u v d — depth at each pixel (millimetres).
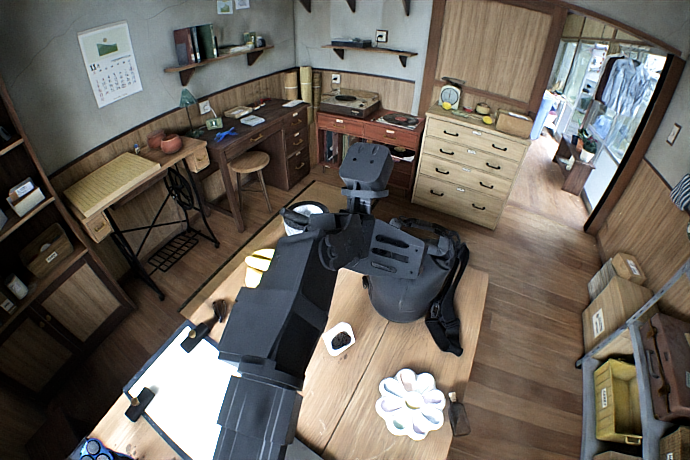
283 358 166
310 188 2459
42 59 701
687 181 1004
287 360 169
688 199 982
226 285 791
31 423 667
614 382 1085
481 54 1774
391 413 540
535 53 1583
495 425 1092
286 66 2397
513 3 1428
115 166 1204
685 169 1068
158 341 1312
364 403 571
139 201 1545
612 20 1146
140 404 482
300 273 191
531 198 2571
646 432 587
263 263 752
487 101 1976
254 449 132
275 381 153
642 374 752
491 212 2074
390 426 523
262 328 174
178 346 626
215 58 1500
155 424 472
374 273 316
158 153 1363
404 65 2078
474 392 1224
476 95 1979
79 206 939
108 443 410
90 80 979
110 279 1224
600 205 2016
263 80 2208
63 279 953
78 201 967
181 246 1758
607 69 1758
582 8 1210
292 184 2447
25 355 766
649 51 1482
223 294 766
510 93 1853
